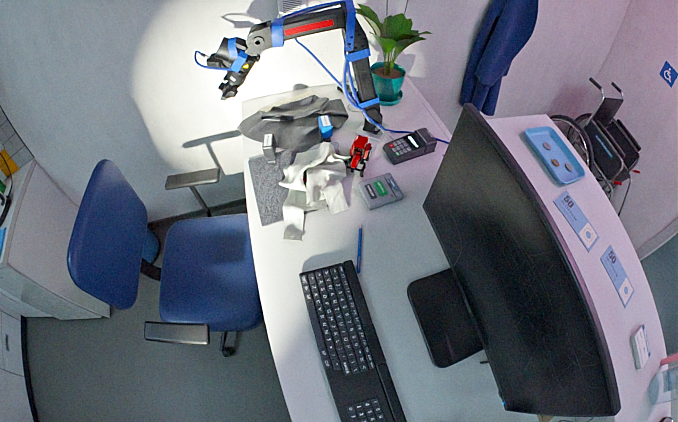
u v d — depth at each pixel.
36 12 0.273
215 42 0.811
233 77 0.682
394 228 0.771
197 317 0.836
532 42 1.152
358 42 0.642
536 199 0.314
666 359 0.215
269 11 0.788
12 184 0.602
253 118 1.001
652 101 1.013
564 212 0.447
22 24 0.248
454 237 0.550
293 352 0.580
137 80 0.782
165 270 0.919
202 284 0.905
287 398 0.516
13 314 0.738
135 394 0.935
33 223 0.673
